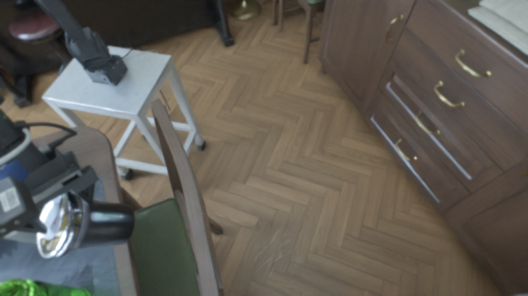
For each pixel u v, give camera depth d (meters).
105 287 0.604
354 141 1.678
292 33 2.199
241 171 1.582
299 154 1.636
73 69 1.064
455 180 1.167
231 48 2.115
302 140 1.685
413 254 1.345
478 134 0.995
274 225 1.423
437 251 1.351
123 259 0.634
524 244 0.986
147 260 0.893
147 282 0.860
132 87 1.014
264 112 1.798
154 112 0.607
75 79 1.037
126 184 1.547
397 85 1.281
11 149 0.324
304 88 1.901
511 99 0.852
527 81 0.796
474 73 0.887
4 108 1.834
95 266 0.626
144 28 1.992
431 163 1.267
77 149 0.786
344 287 1.274
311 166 1.594
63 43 1.849
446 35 0.972
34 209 0.269
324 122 1.752
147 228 0.944
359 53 1.452
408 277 1.293
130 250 0.652
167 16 1.993
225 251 1.360
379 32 1.266
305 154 1.635
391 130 1.438
